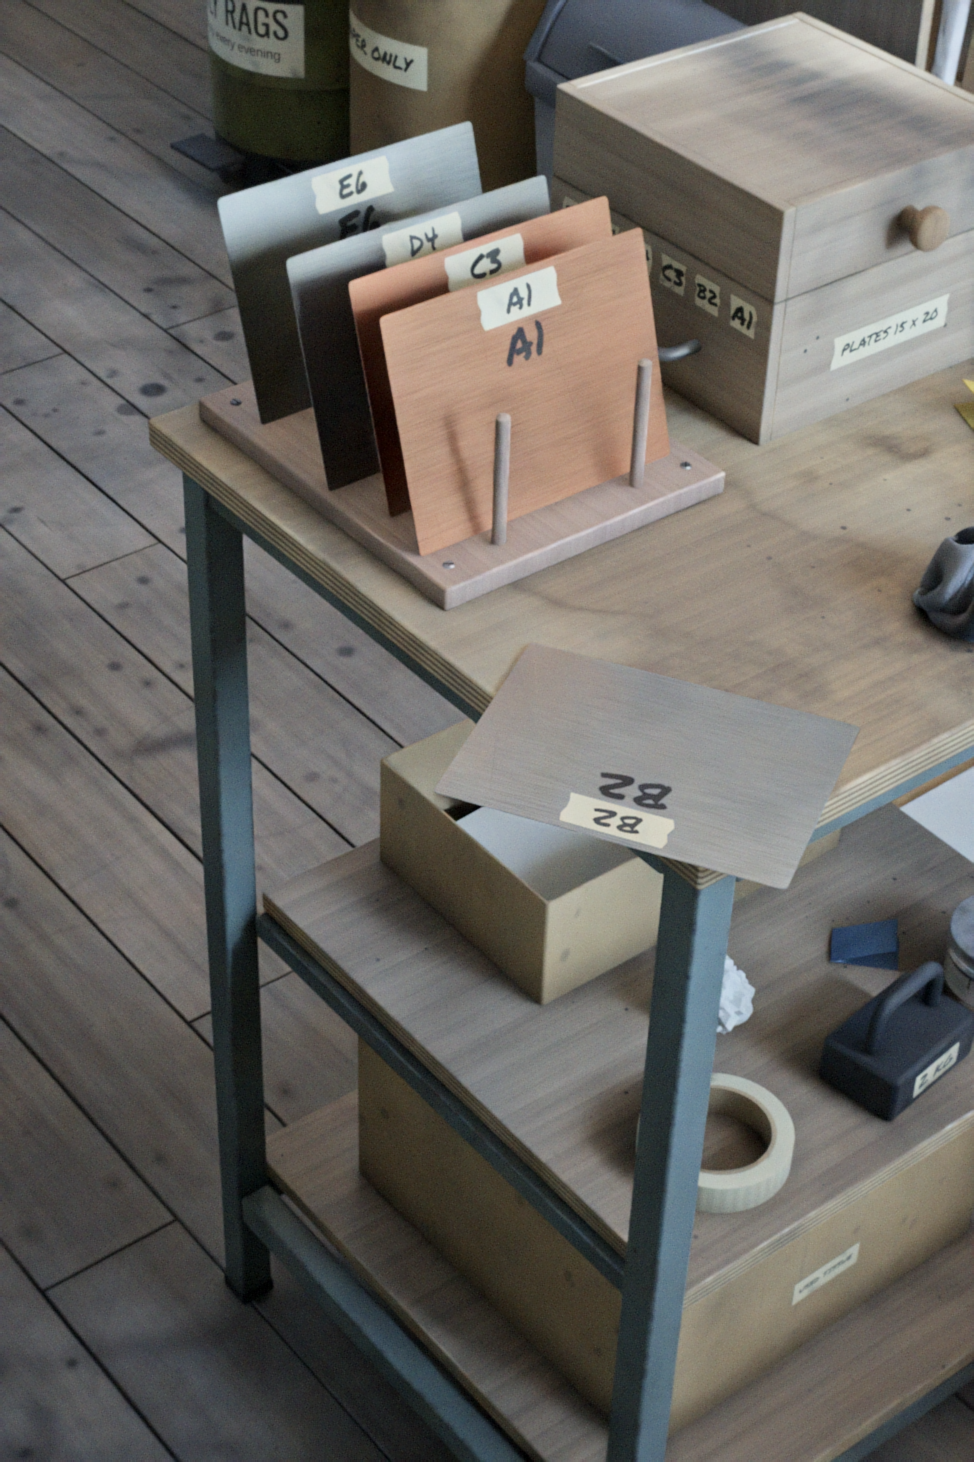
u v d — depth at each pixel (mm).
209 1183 2305
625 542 1572
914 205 1637
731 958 1876
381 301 1511
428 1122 1969
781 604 1525
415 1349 1991
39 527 3131
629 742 1413
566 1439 1906
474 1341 1976
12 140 3980
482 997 1837
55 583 3037
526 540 1542
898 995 1730
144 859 2652
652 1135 1516
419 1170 2015
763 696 1453
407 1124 2000
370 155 1632
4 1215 2269
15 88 4133
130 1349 2156
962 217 1676
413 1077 1806
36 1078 2402
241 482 1613
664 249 1667
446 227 1577
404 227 1558
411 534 1544
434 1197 2012
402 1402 2122
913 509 1611
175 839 2679
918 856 1973
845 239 1610
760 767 1399
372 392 1524
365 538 1553
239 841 1878
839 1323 2000
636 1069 1785
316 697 2876
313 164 3782
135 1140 2343
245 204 1586
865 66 1736
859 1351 1979
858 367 1688
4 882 2617
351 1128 2149
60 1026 2456
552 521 1559
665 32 3099
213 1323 2180
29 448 3272
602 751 1406
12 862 2641
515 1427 1915
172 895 2610
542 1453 1896
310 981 1887
